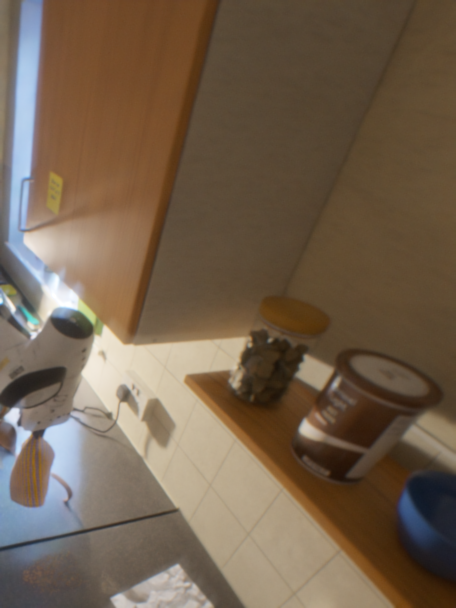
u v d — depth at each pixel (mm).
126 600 928
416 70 464
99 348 1445
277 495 801
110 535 1064
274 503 811
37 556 1010
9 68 1879
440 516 463
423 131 472
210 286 670
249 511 881
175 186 544
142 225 600
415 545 416
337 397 486
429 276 497
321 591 721
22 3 1611
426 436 526
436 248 484
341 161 572
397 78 486
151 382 1189
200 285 664
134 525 1090
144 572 984
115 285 705
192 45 440
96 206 720
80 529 1075
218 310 709
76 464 1253
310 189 592
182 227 587
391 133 507
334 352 645
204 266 641
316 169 572
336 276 620
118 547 1037
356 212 572
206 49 444
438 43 438
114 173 646
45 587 947
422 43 452
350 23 450
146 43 513
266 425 619
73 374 655
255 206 591
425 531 396
